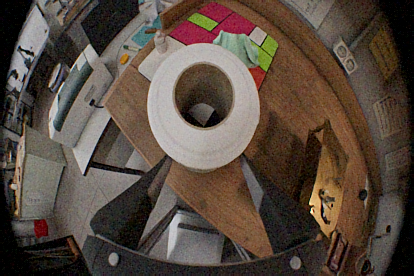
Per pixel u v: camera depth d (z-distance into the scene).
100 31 0.369
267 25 0.358
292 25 0.313
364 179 0.275
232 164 0.246
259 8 0.354
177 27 0.312
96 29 0.336
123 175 1.052
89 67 0.289
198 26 0.318
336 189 0.143
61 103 0.241
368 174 0.286
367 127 0.234
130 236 0.059
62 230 0.750
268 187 0.096
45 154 0.591
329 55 0.266
